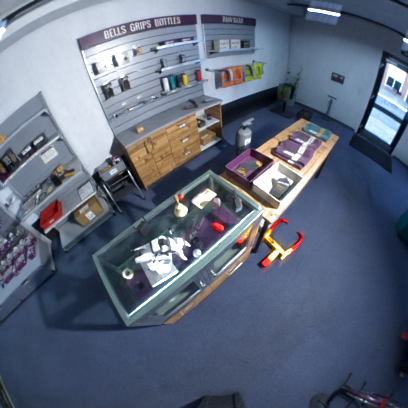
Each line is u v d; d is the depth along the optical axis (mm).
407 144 2139
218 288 1610
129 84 1642
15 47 482
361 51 1854
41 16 393
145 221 935
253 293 1542
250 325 1348
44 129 1282
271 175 1418
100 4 806
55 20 617
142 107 2054
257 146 2947
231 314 1436
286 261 1703
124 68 1547
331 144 1677
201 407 694
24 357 788
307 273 1583
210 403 772
